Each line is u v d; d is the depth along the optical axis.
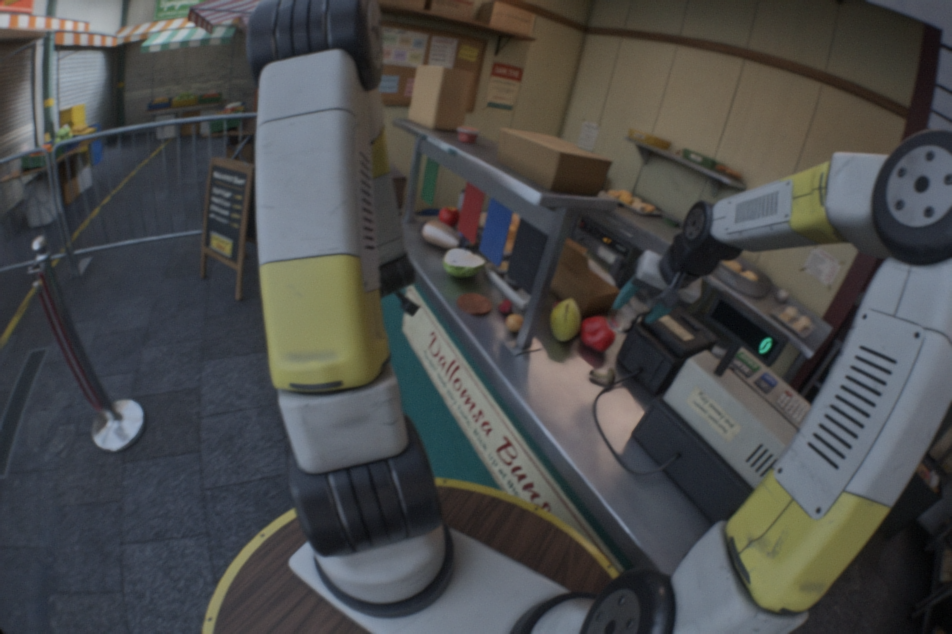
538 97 3.043
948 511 1.037
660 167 2.562
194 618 0.747
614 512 0.548
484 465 0.951
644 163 2.646
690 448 0.579
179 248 2.541
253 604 0.322
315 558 0.360
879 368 0.143
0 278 1.538
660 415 0.632
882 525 1.313
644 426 0.666
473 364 0.923
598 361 0.886
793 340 1.509
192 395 1.507
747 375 0.680
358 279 0.251
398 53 2.289
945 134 0.099
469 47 2.490
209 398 1.528
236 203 1.993
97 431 1.107
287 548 0.401
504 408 0.829
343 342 0.248
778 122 1.715
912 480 1.173
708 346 0.819
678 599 0.204
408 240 1.236
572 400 0.758
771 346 0.469
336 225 0.239
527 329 0.833
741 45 1.745
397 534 0.283
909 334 0.126
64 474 0.890
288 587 0.357
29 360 1.200
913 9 0.634
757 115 1.822
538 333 0.935
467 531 0.487
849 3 1.005
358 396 0.255
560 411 0.726
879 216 0.160
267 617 0.315
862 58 1.101
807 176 0.261
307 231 0.238
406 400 1.433
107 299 1.834
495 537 0.486
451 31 2.361
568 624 0.280
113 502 0.932
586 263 0.914
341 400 0.250
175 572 0.848
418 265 1.106
